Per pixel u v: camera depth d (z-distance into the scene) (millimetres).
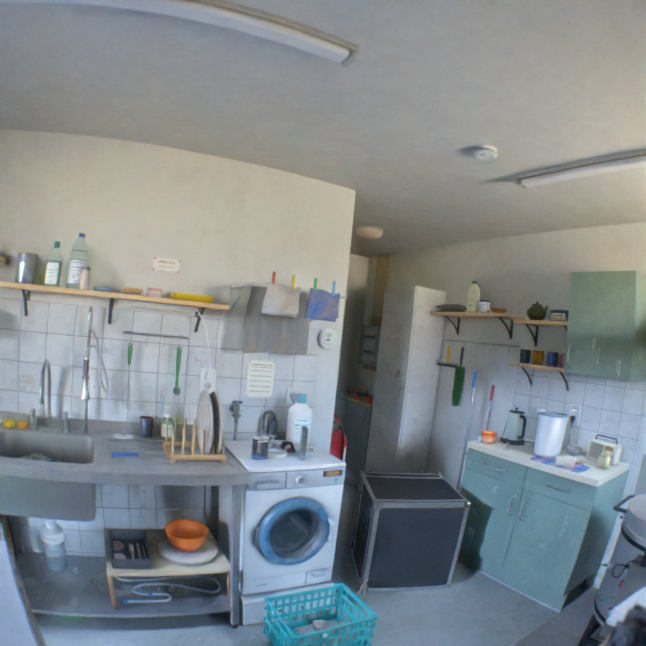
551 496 2012
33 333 1718
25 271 1564
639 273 1901
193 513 2161
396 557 2188
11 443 1563
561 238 2647
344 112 1567
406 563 2193
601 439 2240
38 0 647
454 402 3384
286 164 2217
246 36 1066
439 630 1777
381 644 1667
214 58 1190
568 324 2285
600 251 2357
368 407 3917
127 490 1977
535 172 1796
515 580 2149
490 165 1867
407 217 3022
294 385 2429
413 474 2734
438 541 2205
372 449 3795
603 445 2085
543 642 1542
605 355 2037
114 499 1940
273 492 1818
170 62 1195
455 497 2310
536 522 2062
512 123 1414
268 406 2359
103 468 1432
